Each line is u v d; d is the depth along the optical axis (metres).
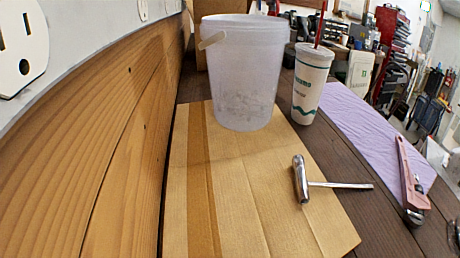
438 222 0.133
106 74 0.118
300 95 0.356
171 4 0.332
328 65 0.302
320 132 0.365
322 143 0.336
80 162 0.077
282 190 0.250
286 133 0.358
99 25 0.073
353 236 0.175
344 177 0.262
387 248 0.148
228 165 0.292
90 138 0.091
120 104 0.144
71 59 0.051
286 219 0.212
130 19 0.119
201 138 0.346
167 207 0.224
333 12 1.688
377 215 0.192
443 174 0.294
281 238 0.191
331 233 0.186
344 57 1.427
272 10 0.566
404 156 0.254
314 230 0.194
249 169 0.285
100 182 0.096
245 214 0.221
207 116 0.408
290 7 1.605
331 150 0.318
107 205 0.099
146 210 0.173
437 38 2.597
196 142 0.337
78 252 0.056
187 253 0.176
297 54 0.332
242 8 0.548
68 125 0.069
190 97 0.493
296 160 0.268
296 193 0.244
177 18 0.607
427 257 0.105
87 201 0.077
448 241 0.097
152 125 0.245
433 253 0.103
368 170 0.266
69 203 0.060
